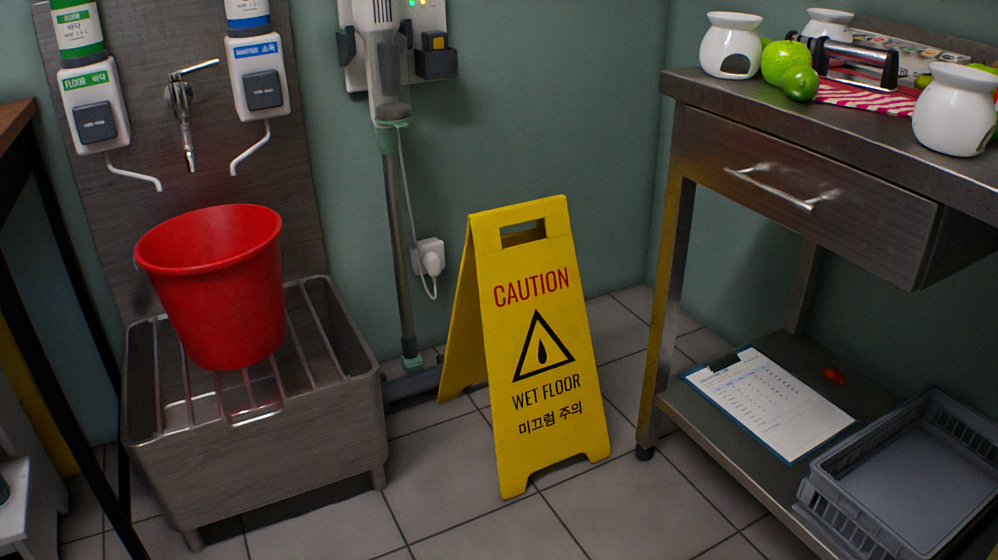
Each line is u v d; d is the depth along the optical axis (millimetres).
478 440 1463
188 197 1251
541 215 1220
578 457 1412
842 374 1314
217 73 1170
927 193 643
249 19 1078
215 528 1226
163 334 1339
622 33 1609
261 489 1154
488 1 1401
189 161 1032
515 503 1300
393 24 1187
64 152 1113
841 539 929
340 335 1452
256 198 1324
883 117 782
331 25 1264
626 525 1244
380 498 1311
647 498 1304
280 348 1497
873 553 919
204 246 1219
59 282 1214
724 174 937
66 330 1264
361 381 1146
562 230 1247
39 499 1080
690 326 1856
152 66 1103
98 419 1389
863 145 703
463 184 1594
